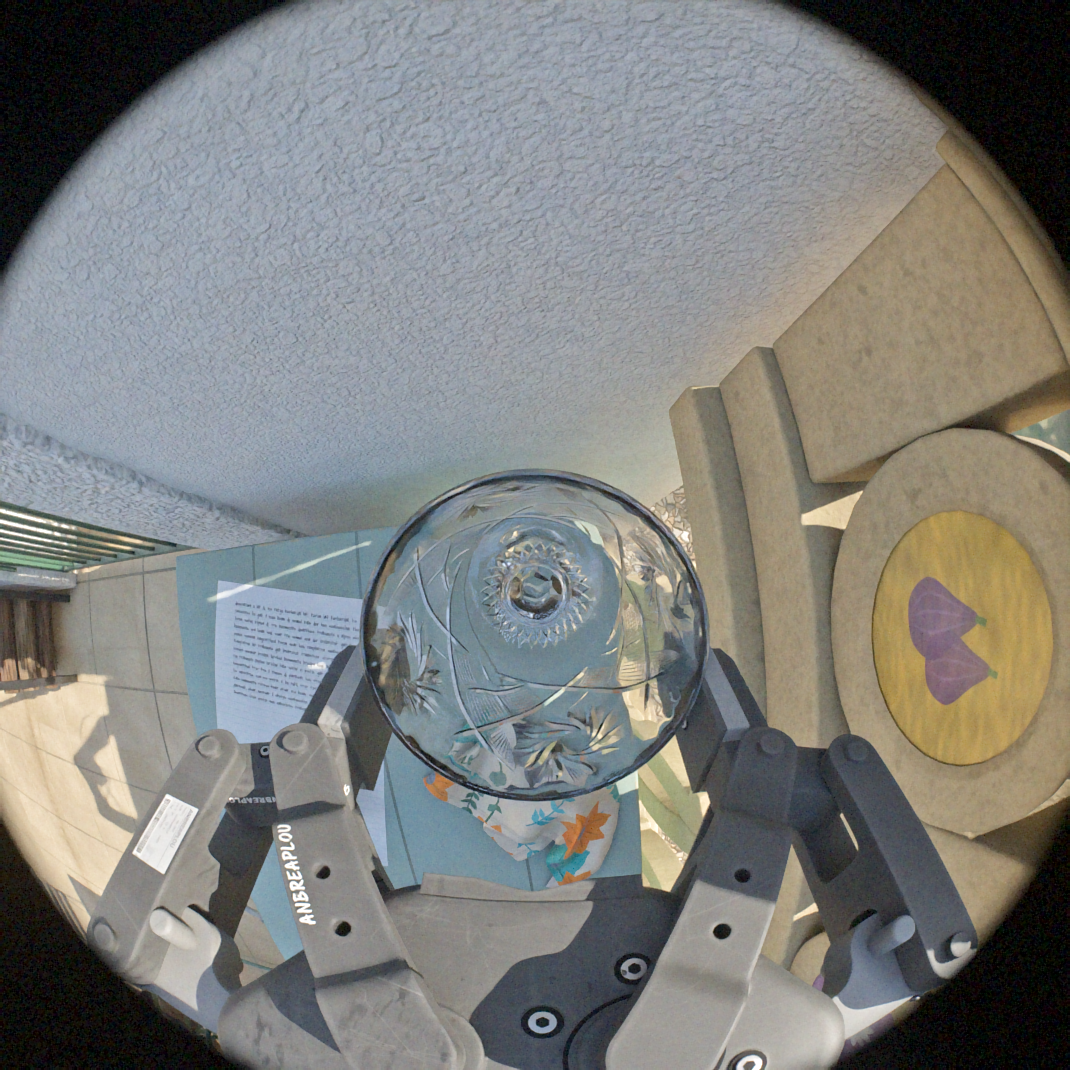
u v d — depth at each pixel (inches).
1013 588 3.17
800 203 4.90
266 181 3.73
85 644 32.94
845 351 5.96
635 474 24.06
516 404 13.53
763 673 9.59
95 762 30.81
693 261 7.01
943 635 4.60
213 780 2.13
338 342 8.49
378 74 2.55
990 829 2.57
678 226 6.01
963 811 3.26
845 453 6.62
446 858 14.73
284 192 4.07
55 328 3.78
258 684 15.16
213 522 19.33
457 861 14.74
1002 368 2.74
